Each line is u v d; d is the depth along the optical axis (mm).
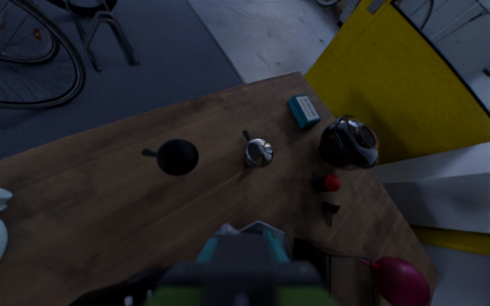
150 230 172
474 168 342
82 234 151
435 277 294
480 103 420
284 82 337
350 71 667
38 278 130
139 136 202
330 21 2577
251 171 238
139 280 132
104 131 190
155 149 203
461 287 314
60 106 836
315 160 289
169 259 169
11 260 127
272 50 1676
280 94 319
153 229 173
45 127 780
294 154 277
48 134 774
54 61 903
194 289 63
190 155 165
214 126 244
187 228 185
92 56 984
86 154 176
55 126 797
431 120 539
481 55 1729
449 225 418
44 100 775
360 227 271
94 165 175
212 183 213
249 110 278
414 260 289
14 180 146
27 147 726
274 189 240
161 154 155
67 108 845
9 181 144
